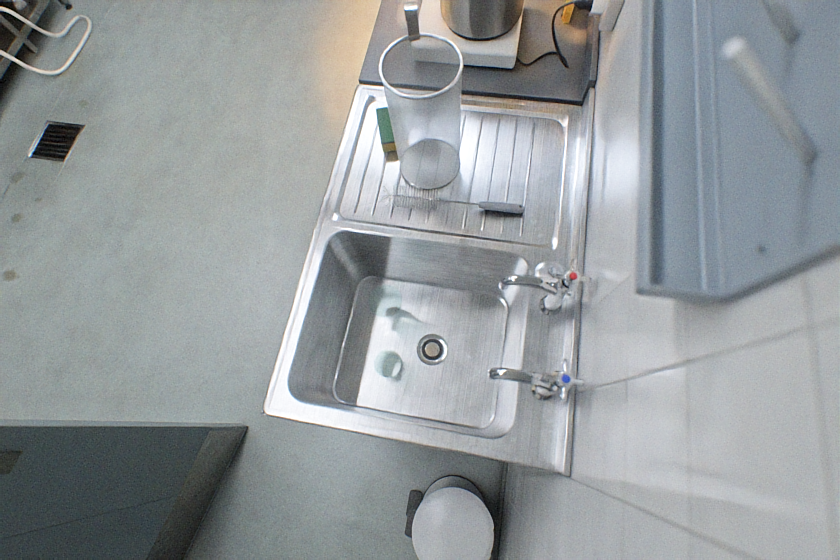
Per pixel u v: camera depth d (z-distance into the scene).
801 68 0.294
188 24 2.519
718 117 0.396
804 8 0.300
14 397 1.822
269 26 2.474
